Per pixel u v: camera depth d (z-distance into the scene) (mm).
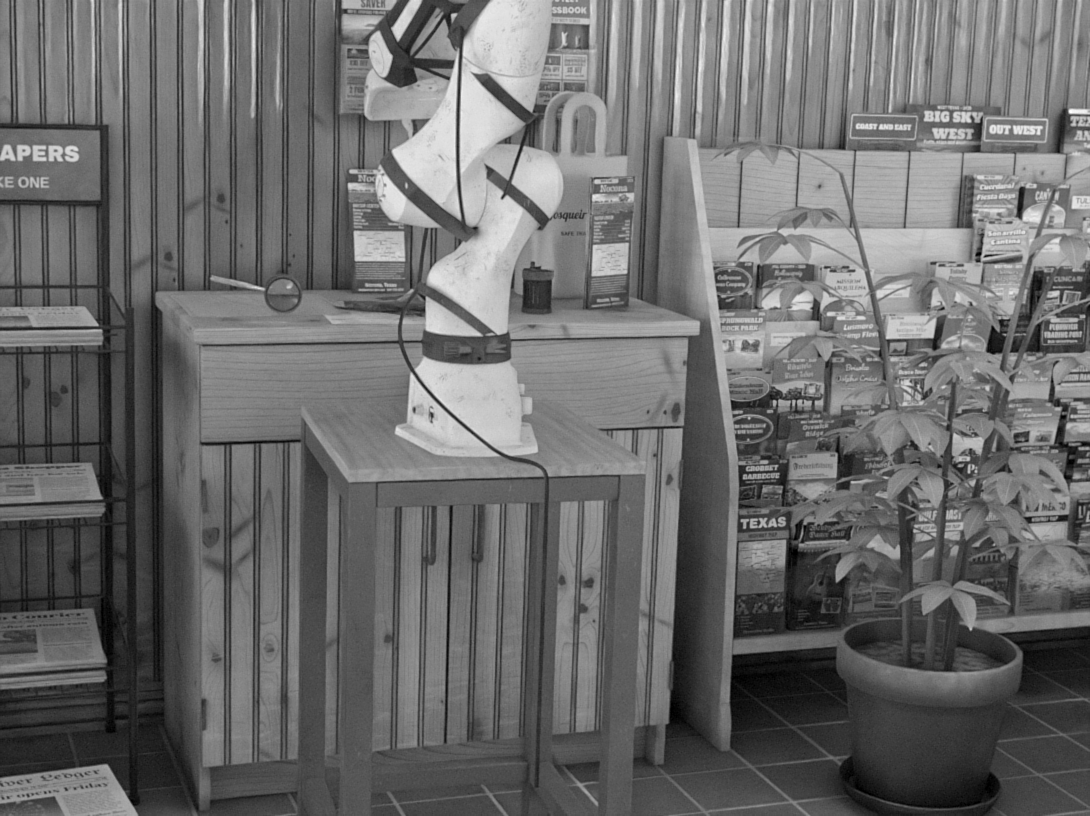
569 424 2588
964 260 3578
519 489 2326
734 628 3267
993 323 3242
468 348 2414
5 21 3007
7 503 2799
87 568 3222
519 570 3015
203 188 3164
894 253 3524
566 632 3065
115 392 3180
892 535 3008
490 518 2981
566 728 3099
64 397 3153
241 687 2896
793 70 3485
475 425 2376
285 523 2870
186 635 3006
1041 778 3195
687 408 3358
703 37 3413
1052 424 3485
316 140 3212
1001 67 3632
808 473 3315
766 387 3318
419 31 2568
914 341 3446
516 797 3033
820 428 3313
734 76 3448
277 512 2862
